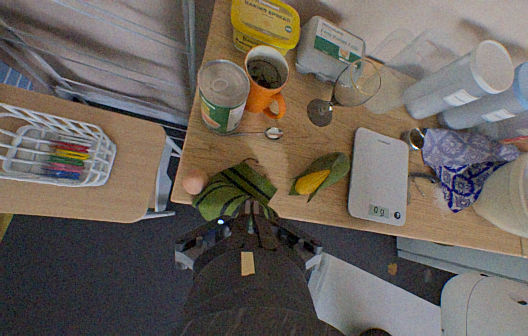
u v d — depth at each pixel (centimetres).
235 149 39.5
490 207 53.1
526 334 23.0
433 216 54.4
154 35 60.4
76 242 101.1
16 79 70.1
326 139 46.7
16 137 49.0
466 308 27.4
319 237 143.2
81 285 99.9
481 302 26.5
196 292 10.0
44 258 97.2
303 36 42.4
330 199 45.0
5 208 48.0
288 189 42.1
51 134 51.7
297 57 42.5
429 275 170.7
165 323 108.3
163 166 82.3
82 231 102.2
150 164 57.8
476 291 27.6
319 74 43.6
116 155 55.5
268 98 35.4
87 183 47.7
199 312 8.5
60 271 98.3
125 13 55.1
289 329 6.2
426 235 52.7
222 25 42.0
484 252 114.7
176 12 51.9
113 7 54.1
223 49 41.4
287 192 41.9
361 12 45.1
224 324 6.2
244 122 40.8
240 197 27.2
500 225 53.6
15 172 46.8
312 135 45.7
